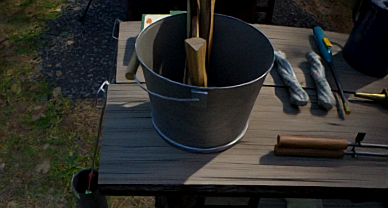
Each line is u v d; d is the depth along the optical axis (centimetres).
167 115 64.6
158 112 66.6
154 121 73.0
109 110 77.2
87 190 135.8
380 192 65.1
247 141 71.3
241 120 65.0
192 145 68.9
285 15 239.4
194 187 66.8
